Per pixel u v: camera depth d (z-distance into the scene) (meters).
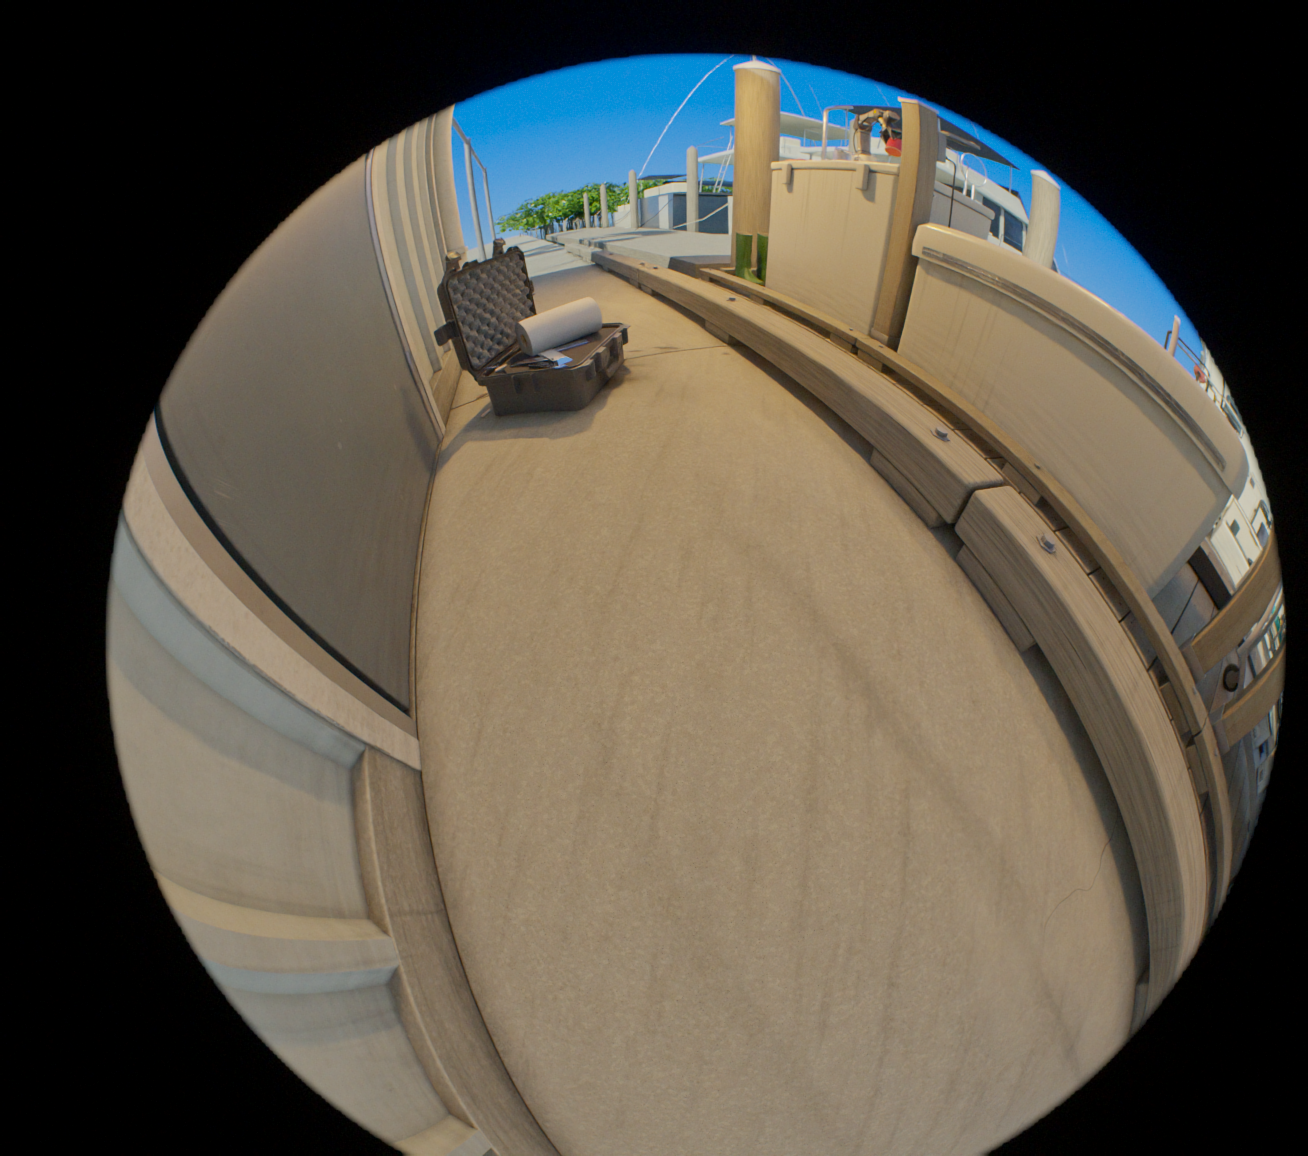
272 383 0.225
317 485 0.354
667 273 1.511
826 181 0.836
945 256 0.682
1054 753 0.481
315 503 0.349
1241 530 0.663
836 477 0.791
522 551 0.685
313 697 0.295
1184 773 0.288
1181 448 0.347
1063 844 0.404
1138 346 0.319
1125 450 0.519
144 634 0.085
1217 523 0.990
